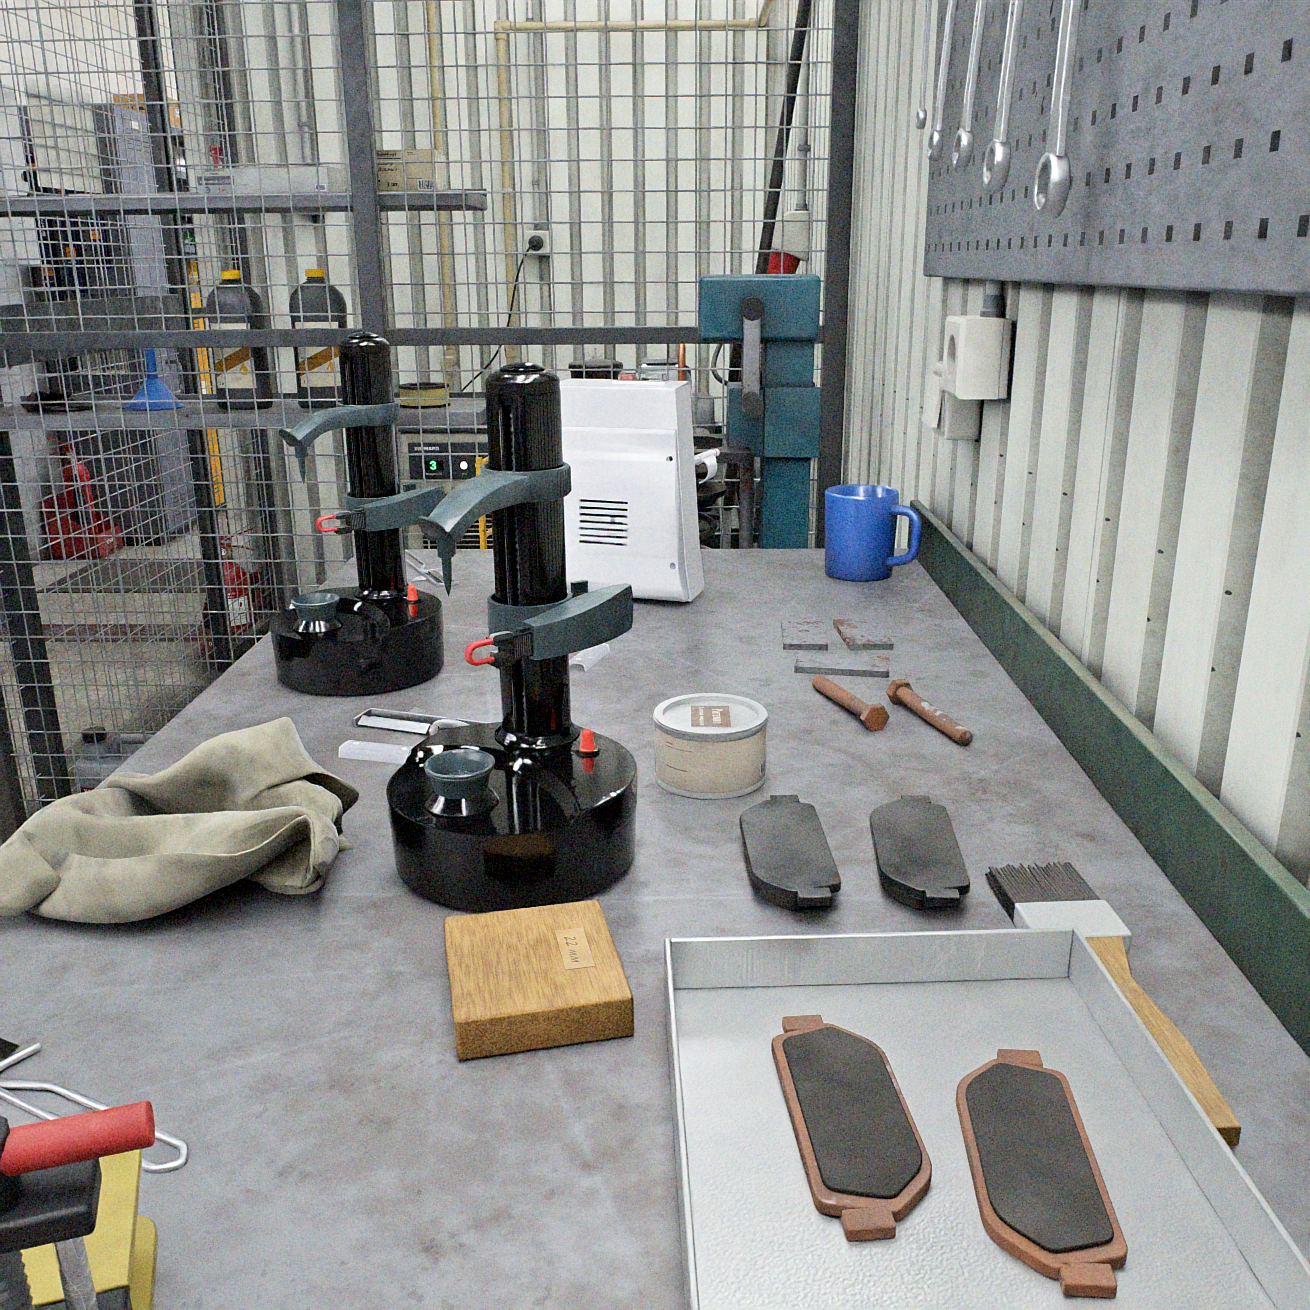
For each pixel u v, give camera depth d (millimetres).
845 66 1948
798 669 1021
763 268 2140
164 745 875
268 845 626
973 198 1109
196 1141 477
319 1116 491
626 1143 476
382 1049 534
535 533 684
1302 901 534
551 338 2098
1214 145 604
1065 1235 414
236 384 2215
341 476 3955
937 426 1224
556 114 3580
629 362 3808
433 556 1439
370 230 2041
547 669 711
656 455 1182
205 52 3554
